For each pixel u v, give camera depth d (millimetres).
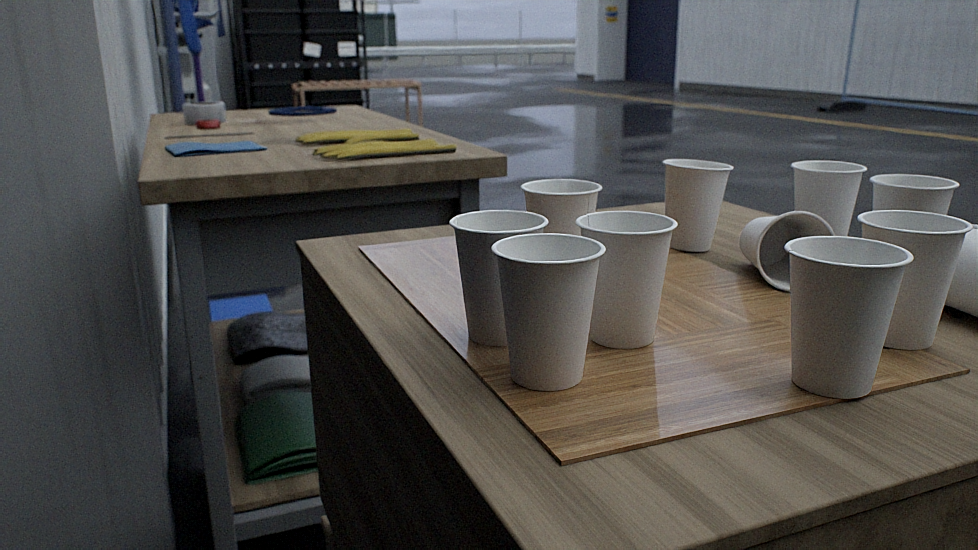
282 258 1388
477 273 539
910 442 425
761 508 368
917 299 526
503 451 421
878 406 467
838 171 751
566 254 511
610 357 535
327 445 851
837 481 389
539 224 565
